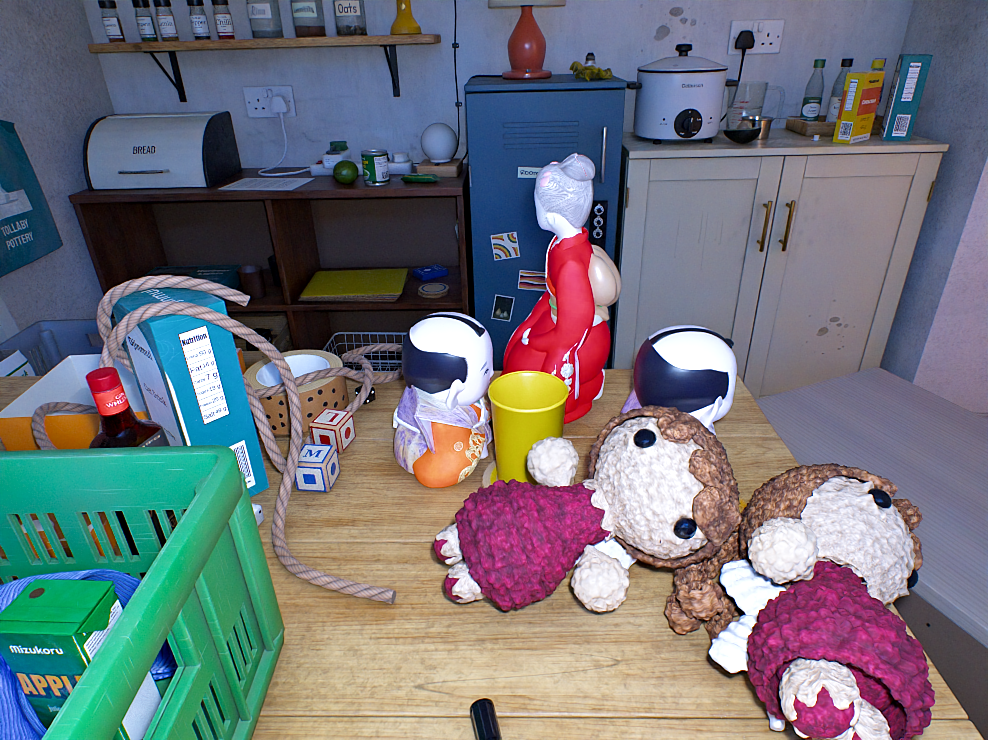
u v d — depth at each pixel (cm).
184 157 166.4
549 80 156.4
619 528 43.2
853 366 184.4
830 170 158.0
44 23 161.1
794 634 33.1
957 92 154.7
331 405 70.3
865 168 157.6
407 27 165.6
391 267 206.7
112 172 167.1
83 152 166.4
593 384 71.0
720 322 178.7
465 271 172.6
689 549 41.7
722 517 40.0
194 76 183.9
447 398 57.8
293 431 58.4
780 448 64.5
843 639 31.9
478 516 42.8
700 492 39.5
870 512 40.7
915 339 172.1
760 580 41.7
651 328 180.1
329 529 55.5
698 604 40.8
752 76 180.8
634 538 42.4
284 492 56.5
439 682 42.1
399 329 218.2
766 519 42.7
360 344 221.2
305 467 58.6
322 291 181.7
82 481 37.6
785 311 176.7
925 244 167.4
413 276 198.4
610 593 41.4
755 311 176.4
